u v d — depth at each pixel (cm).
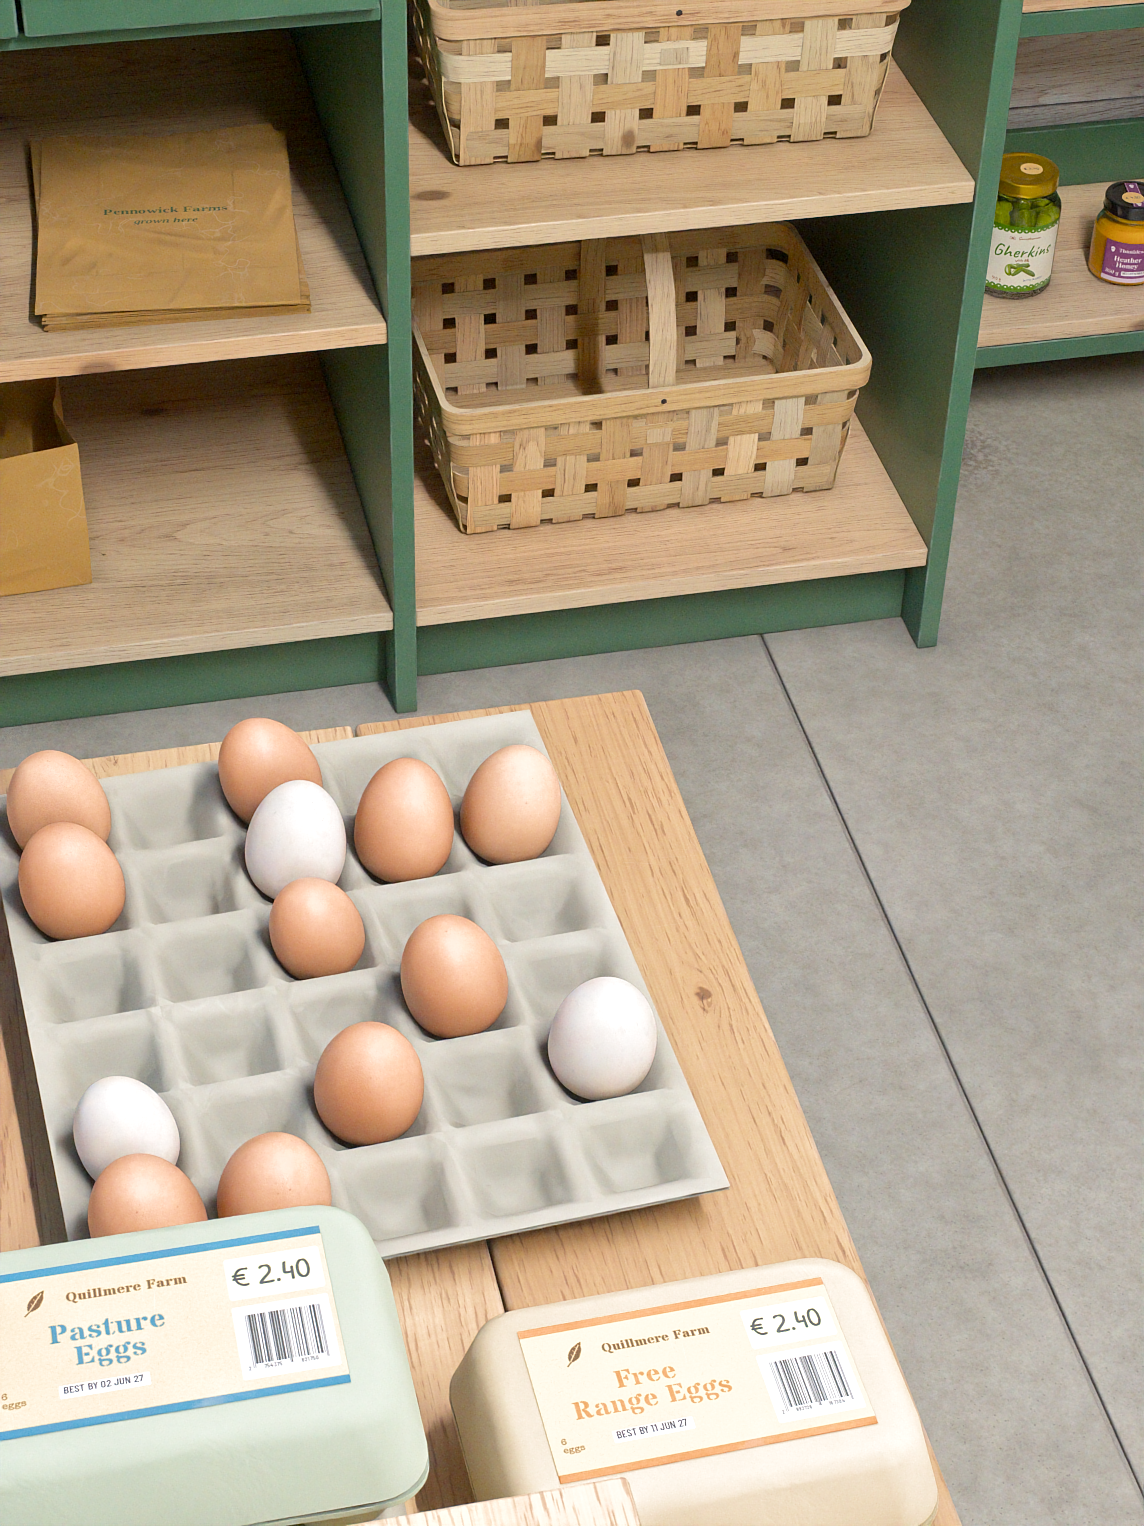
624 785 131.8
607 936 120.7
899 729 262.6
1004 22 230.0
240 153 252.8
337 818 121.9
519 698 264.8
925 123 247.1
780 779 256.9
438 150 241.7
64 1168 110.4
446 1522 79.3
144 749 258.2
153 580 258.2
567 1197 110.8
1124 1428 204.2
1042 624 275.0
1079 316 288.1
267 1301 91.2
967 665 269.9
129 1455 86.9
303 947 117.8
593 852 128.3
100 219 243.9
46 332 233.7
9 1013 120.0
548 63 233.0
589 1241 111.4
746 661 269.7
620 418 257.7
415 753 129.9
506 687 266.0
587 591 258.8
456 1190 110.0
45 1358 89.3
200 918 120.9
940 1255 215.9
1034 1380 207.3
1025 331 286.9
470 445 255.9
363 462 262.6
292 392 281.8
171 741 259.1
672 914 125.4
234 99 264.4
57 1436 87.1
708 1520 95.1
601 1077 113.0
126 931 120.2
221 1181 107.1
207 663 260.4
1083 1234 217.7
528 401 280.6
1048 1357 208.8
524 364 281.4
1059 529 286.8
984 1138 225.4
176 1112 113.0
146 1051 116.5
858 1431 96.4
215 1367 89.2
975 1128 225.8
